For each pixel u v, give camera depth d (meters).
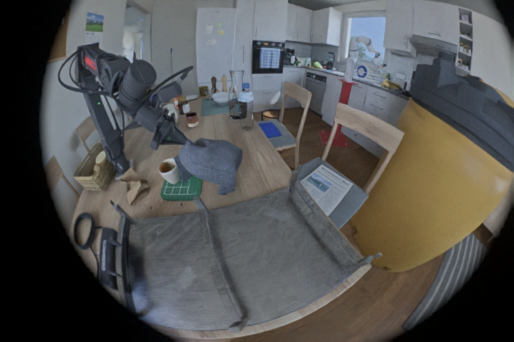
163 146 0.437
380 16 1.529
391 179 0.568
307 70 2.648
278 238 0.210
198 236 0.183
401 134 0.494
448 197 0.229
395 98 1.268
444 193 0.251
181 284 0.083
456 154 0.235
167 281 0.074
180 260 0.125
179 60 2.014
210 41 1.656
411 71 1.364
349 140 1.996
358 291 0.349
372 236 0.571
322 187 0.681
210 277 0.117
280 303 0.093
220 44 1.747
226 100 0.840
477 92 0.140
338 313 0.231
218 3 1.844
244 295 0.100
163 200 0.248
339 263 0.157
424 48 0.915
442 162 0.288
